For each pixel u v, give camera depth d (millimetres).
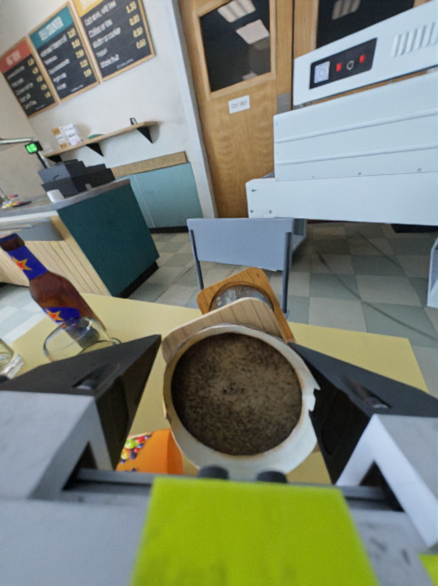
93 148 2584
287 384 90
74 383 62
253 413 94
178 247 2597
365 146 903
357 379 76
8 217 1549
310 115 961
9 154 2670
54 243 1511
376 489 51
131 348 94
